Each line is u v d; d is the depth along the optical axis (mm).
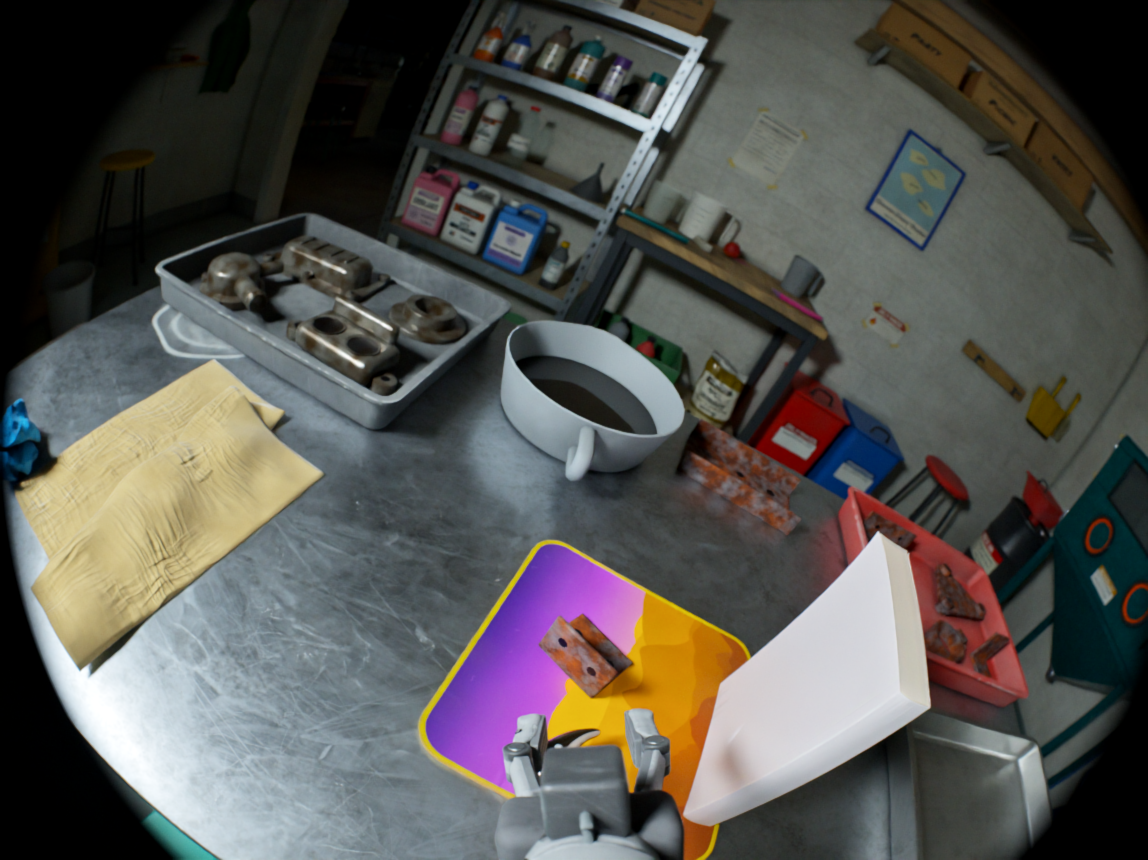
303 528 352
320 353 484
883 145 1767
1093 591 1261
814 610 330
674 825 121
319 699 263
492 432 539
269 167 2333
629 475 582
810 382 2268
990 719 491
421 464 460
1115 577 1170
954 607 635
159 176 1784
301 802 206
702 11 1400
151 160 1382
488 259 2052
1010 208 1704
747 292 1778
